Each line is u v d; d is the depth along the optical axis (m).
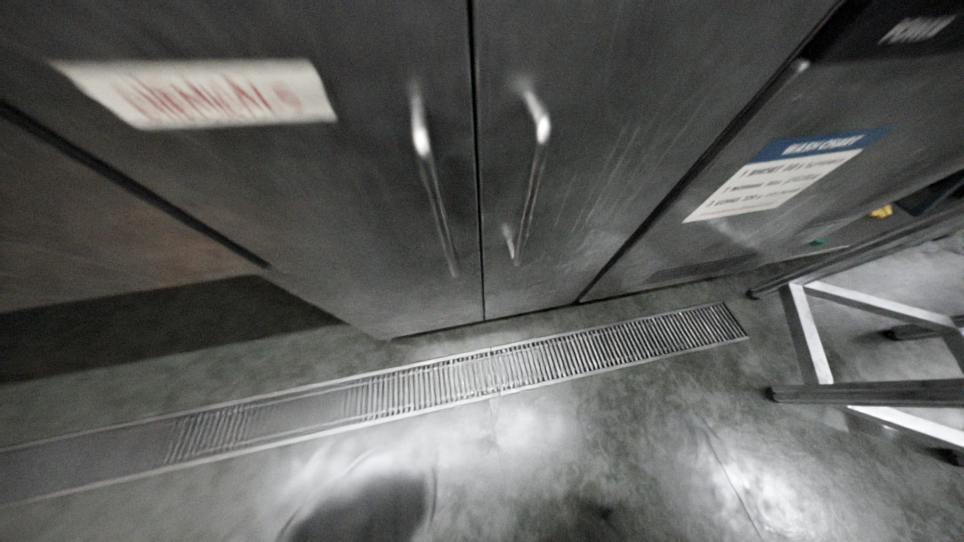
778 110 0.243
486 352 0.770
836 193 0.430
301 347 0.766
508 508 0.579
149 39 0.127
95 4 0.115
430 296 0.484
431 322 0.627
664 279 0.686
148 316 0.813
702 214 0.398
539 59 0.170
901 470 0.622
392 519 0.566
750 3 0.166
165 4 0.119
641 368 0.742
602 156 0.257
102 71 0.134
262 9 0.126
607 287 0.646
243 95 0.155
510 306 0.641
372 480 0.602
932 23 0.191
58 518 0.563
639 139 0.247
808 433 0.661
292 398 0.699
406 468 0.615
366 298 0.436
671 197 0.357
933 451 0.642
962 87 0.266
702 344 0.786
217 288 0.868
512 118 0.202
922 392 0.453
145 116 0.154
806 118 0.260
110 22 0.120
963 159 0.413
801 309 0.699
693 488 0.600
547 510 0.577
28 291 0.258
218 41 0.133
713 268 0.687
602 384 0.718
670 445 0.644
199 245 0.249
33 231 0.202
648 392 0.709
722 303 0.857
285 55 0.143
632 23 0.162
